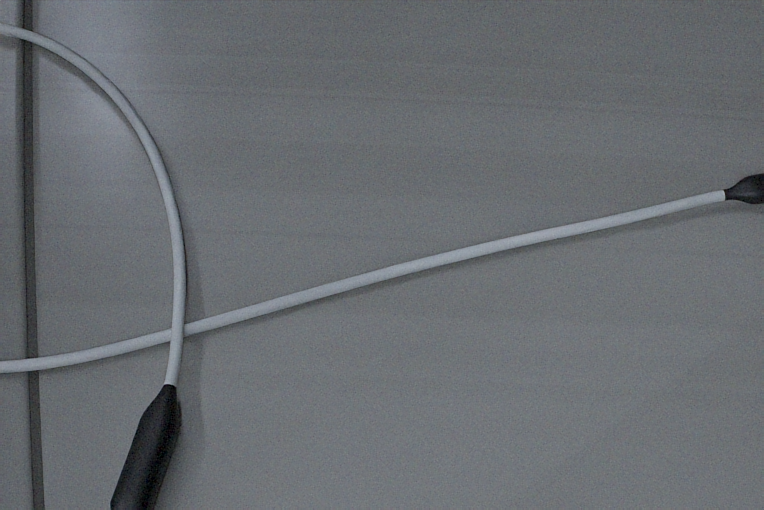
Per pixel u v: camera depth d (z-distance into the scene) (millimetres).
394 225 468
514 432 431
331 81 498
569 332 451
